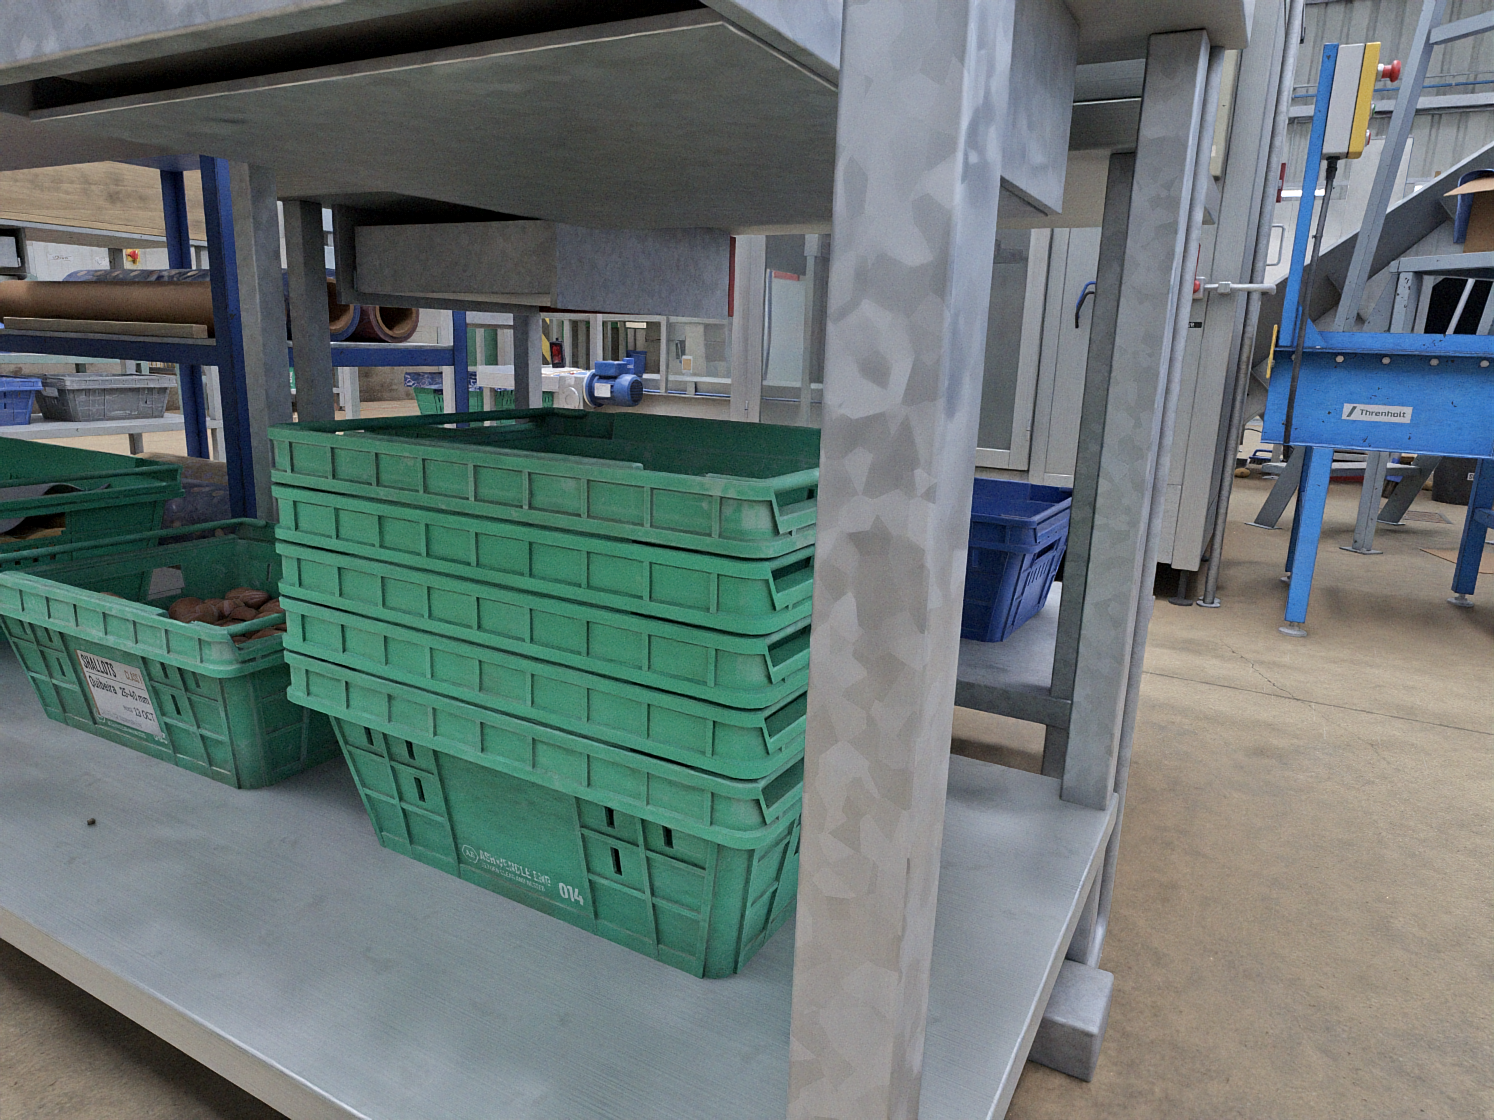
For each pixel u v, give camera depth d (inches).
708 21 12.46
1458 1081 31.73
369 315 68.73
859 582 11.78
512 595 22.15
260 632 38.39
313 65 18.17
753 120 17.72
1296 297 78.21
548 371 132.69
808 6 13.47
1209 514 95.43
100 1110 28.61
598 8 14.44
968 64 10.11
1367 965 37.68
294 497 25.55
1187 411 87.81
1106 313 34.27
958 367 11.11
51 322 68.71
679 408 120.58
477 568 22.58
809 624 22.44
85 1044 31.19
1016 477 96.33
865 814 12.33
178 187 86.76
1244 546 121.26
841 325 11.29
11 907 25.23
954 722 60.70
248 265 49.03
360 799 31.66
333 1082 19.76
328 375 56.36
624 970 23.59
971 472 12.20
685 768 20.58
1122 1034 33.36
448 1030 21.35
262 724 31.22
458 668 23.69
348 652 25.74
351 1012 21.80
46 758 33.78
